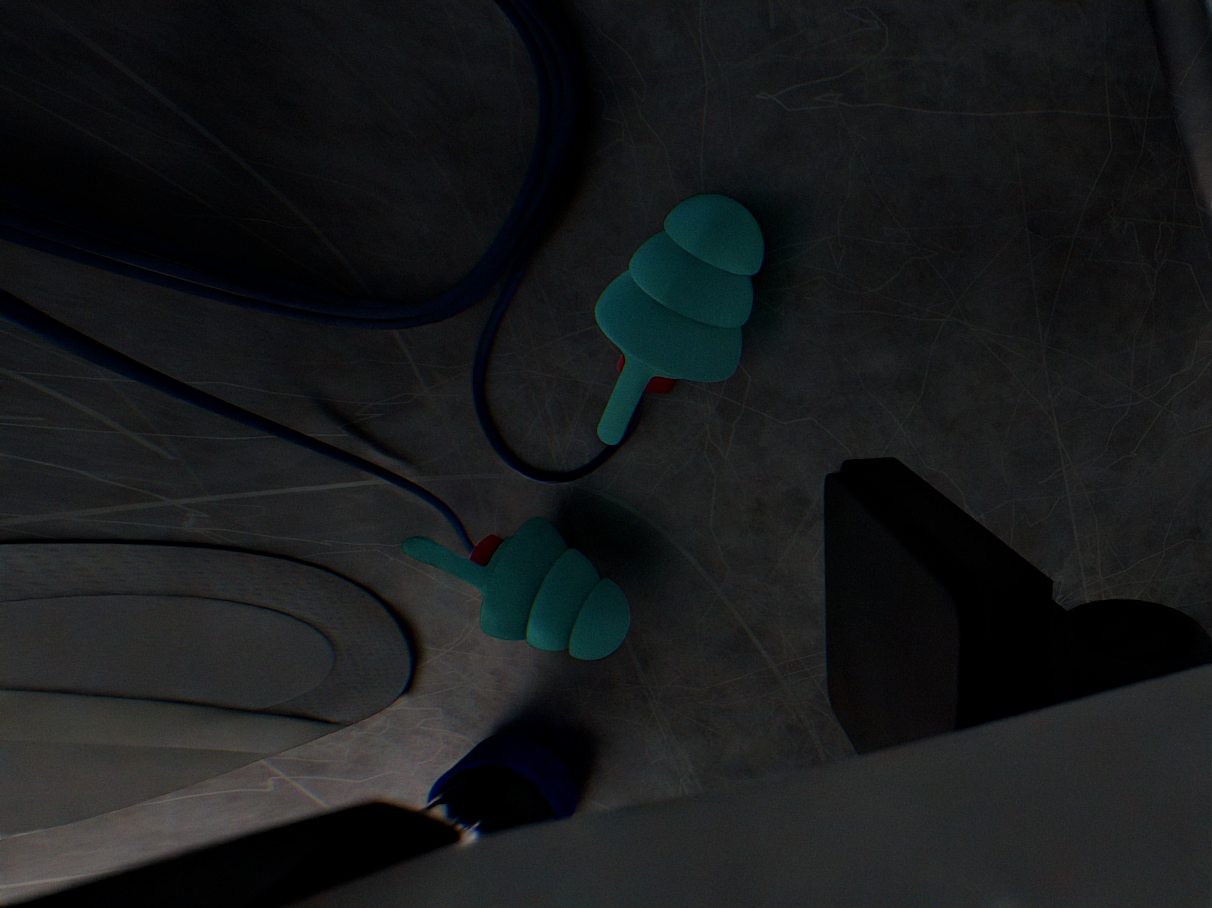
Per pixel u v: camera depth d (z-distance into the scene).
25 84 0.154
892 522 0.078
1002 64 0.166
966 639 0.065
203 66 0.152
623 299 0.149
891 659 0.079
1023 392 0.192
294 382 0.171
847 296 0.180
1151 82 0.171
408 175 0.157
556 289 0.170
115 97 0.154
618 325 0.148
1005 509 0.203
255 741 0.200
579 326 0.174
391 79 0.152
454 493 0.183
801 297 0.179
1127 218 0.180
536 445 0.182
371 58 0.151
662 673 0.209
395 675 0.198
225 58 0.151
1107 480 0.203
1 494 0.177
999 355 0.188
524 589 0.168
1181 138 0.137
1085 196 0.178
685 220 0.148
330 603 0.189
